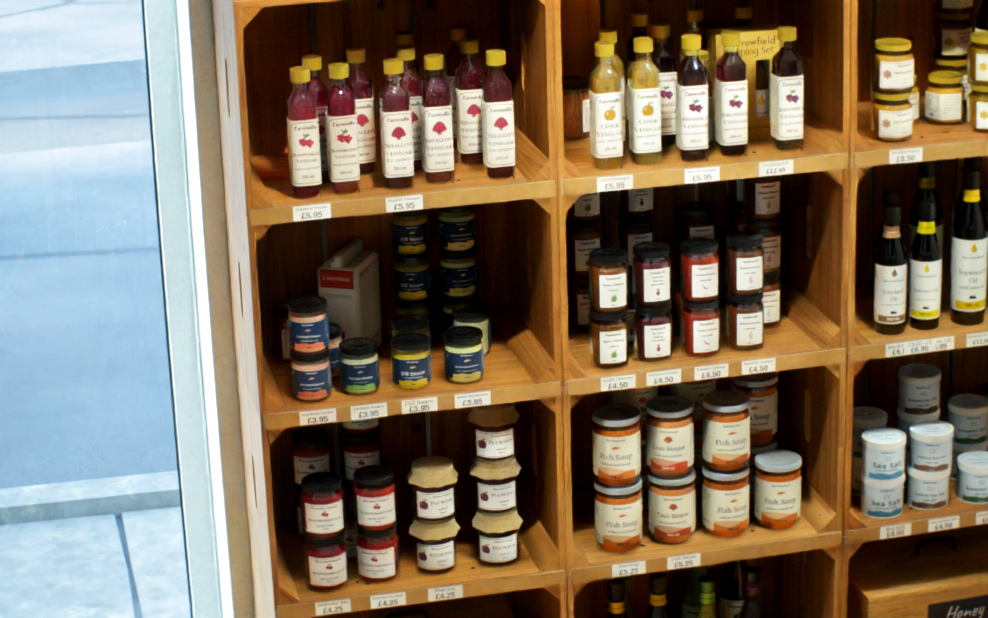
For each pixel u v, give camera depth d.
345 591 3.991
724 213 4.273
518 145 3.974
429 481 3.980
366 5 4.013
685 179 3.883
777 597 4.514
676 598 4.482
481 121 3.912
